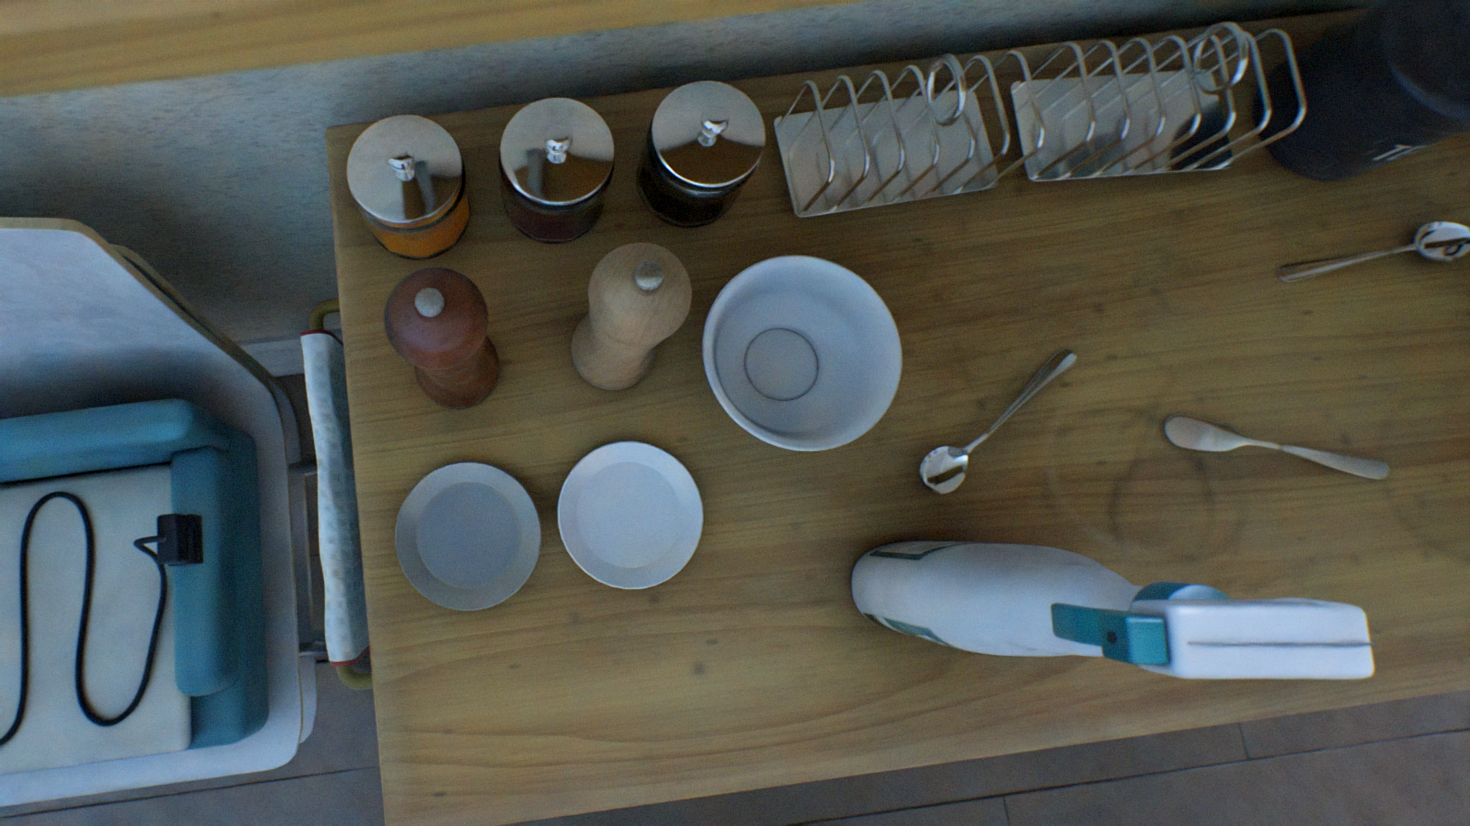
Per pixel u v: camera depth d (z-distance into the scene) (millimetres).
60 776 845
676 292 412
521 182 516
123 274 610
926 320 581
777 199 596
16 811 1313
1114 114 598
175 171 702
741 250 589
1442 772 1339
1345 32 547
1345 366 577
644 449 552
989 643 422
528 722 531
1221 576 551
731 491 559
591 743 529
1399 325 583
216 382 856
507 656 538
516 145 520
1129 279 587
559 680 536
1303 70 571
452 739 529
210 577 736
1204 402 572
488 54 589
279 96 608
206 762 850
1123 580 379
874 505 558
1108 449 565
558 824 1315
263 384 879
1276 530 556
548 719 532
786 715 533
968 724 533
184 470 754
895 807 1323
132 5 137
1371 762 1341
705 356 519
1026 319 582
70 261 591
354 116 650
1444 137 532
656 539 549
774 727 532
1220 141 595
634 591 546
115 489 793
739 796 1325
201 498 750
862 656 540
